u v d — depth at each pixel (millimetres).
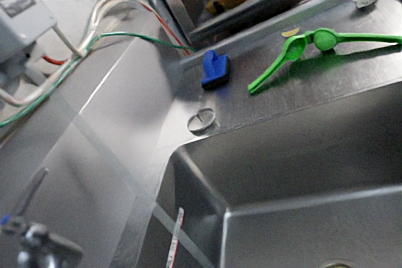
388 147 598
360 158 632
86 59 679
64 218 459
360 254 606
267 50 818
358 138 593
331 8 810
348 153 626
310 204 740
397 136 575
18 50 435
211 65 794
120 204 578
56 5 653
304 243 680
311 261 644
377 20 655
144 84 774
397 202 642
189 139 684
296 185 730
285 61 692
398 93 508
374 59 564
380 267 572
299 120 582
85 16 733
